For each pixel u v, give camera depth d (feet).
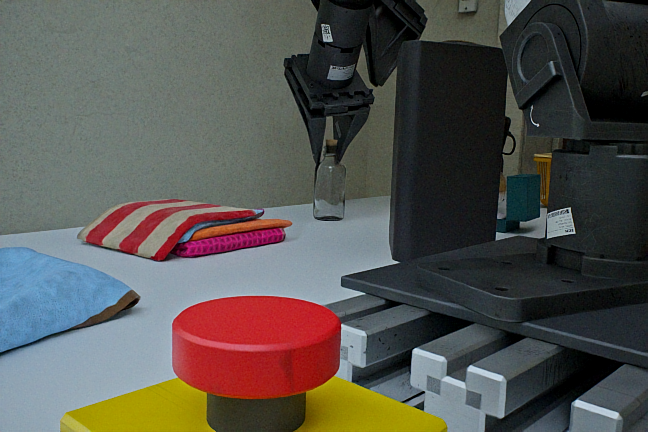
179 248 1.879
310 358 0.457
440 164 1.899
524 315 0.869
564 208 1.049
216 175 4.212
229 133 4.244
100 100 3.575
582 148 1.046
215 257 1.898
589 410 0.661
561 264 1.069
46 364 1.059
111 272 1.679
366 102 2.511
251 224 2.040
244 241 2.011
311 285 1.616
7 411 0.890
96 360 1.083
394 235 1.927
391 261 1.924
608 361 1.008
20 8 3.213
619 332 0.838
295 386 0.453
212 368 0.447
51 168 3.427
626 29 1.011
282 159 4.613
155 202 2.127
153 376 1.025
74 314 1.204
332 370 0.481
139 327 1.256
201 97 4.051
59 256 1.843
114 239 1.919
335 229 2.449
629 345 0.789
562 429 0.874
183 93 3.953
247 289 1.559
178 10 3.854
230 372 0.443
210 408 0.493
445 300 0.962
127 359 1.092
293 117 4.638
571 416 0.677
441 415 0.788
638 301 0.977
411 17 2.642
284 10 4.449
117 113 3.657
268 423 0.478
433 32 4.743
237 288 1.565
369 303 1.003
